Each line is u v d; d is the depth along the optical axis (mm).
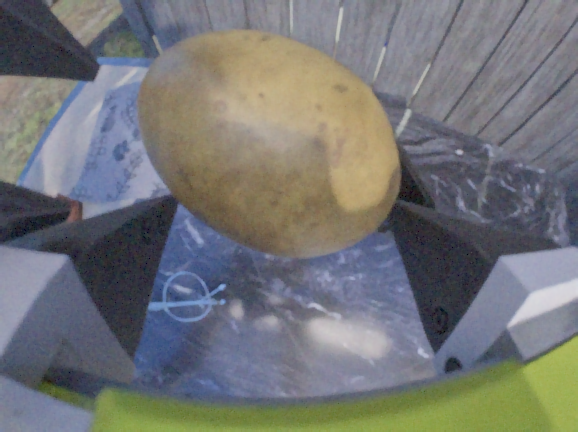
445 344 59
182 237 275
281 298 256
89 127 328
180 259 267
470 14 452
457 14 470
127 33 1632
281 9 639
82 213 280
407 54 652
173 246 272
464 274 55
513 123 687
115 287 52
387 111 334
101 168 302
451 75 651
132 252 62
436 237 69
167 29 793
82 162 307
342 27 645
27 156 1262
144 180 296
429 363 232
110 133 321
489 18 433
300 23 672
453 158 312
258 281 262
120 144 314
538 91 530
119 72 368
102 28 1704
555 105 519
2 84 1608
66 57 50
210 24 753
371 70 760
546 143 672
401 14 540
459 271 57
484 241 54
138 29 788
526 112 619
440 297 64
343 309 253
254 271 265
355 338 243
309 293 258
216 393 222
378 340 242
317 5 598
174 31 799
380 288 260
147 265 71
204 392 222
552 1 293
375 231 279
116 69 371
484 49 520
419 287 76
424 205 286
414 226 81
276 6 633
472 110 732
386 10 546
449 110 779
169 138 57
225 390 224
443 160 311
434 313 66
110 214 64
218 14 699
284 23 686
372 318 250
